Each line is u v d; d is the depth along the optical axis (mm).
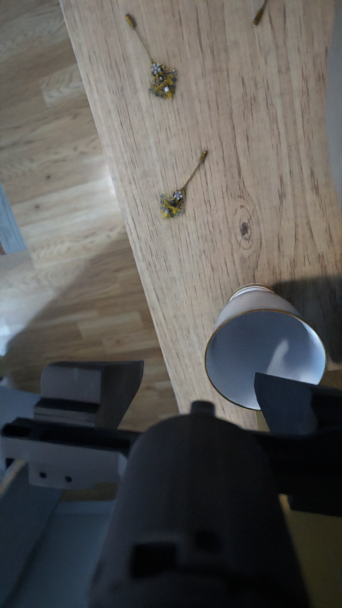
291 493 130
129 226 319
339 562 179
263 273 312
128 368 189
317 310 315
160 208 305
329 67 109
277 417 177
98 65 273
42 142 945
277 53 248
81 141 924
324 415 135
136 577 72
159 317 349
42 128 931
